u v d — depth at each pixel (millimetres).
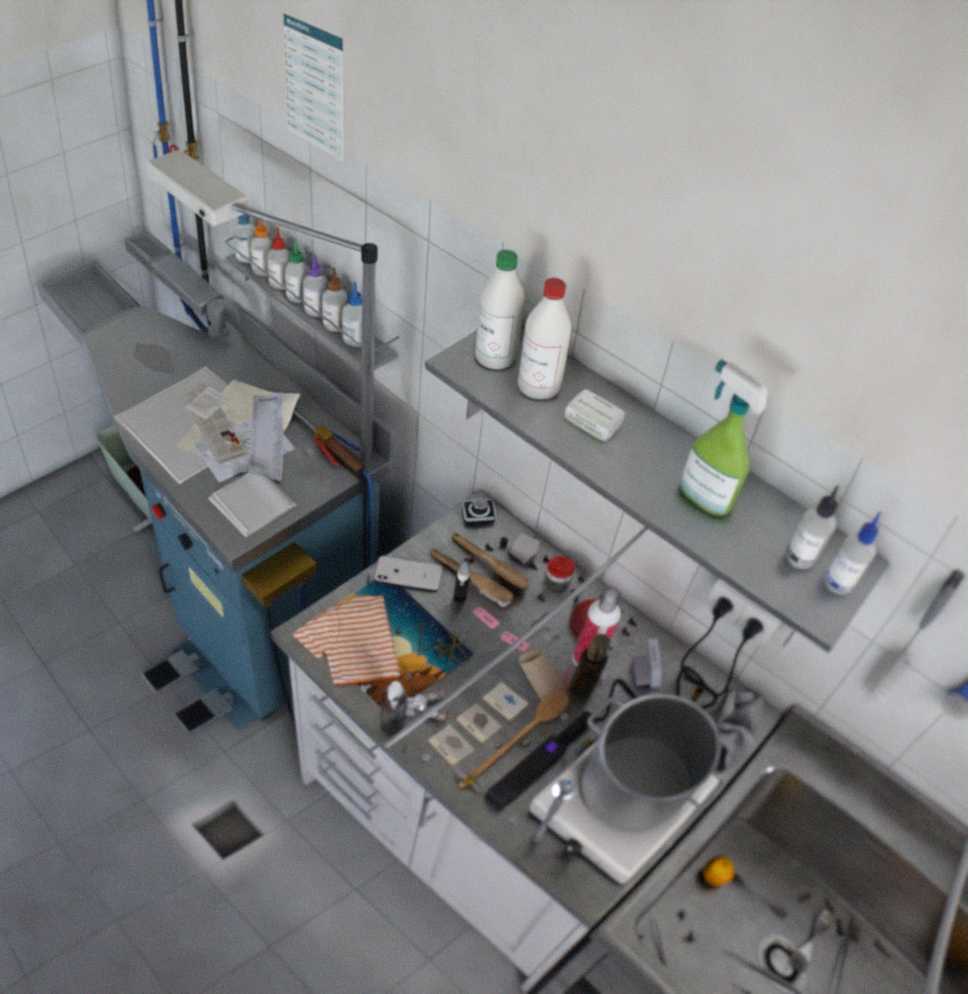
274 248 2391
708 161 1338
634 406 1617
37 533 3128
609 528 1818
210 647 2543
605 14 1394
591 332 1674
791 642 1484
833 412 1285
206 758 2405
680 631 1736
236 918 1950
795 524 1353
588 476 1484
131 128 2992
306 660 1763
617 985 1248
